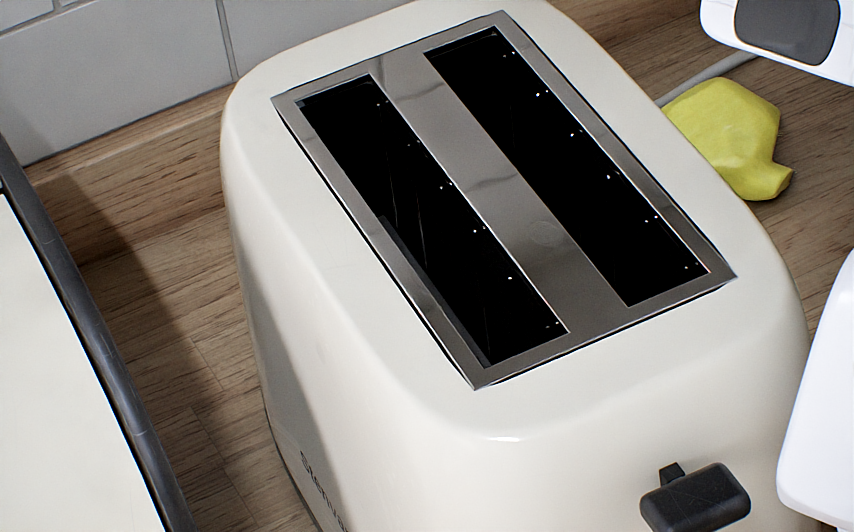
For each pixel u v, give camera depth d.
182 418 1.006
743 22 0.631
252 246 0.849
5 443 0.798
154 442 0.806
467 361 0.747
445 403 0.735
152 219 1.091
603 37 1.165
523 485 0.728
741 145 1.055
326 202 0.815
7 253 0.832
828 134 1.100
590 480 0.734
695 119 1.064
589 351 0.745
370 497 0.809
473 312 0.856
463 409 0.732
